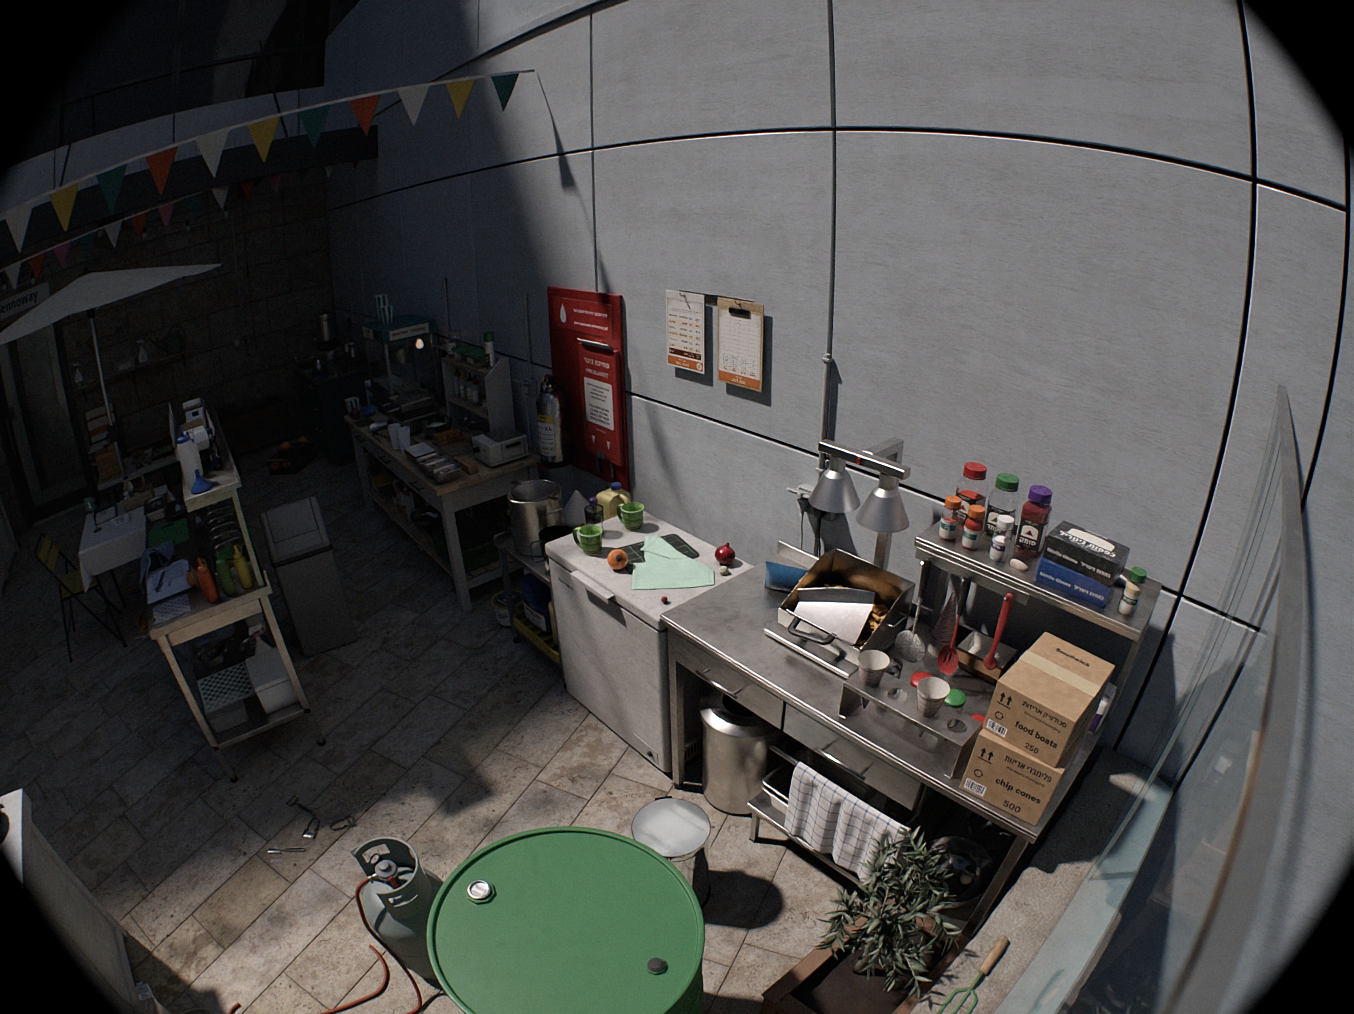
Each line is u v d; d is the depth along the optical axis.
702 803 2.602
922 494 2.154
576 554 2.754
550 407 3.405
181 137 4.799
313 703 3.050
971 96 1.529
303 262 6.404
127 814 2.137
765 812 2.270
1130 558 1.630
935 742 1.706
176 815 2.223
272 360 6.548
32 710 2.560
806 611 2.177
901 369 2.055
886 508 1.873
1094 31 1.166
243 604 2.409
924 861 1.331
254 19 4.839
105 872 1.798
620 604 2.513
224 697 2.663
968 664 1.931
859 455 1.917
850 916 1.344
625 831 2.470
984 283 1.739
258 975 1.628
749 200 2.270
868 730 1.771
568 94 2.792
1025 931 1.274
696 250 2.547
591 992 1.086
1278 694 0.307
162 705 2.866
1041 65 1.331
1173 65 1.048
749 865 2.308
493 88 3.238
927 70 1.589
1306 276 0.999
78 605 3.640
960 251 1.759
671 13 2.177
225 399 6.285
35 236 2.910
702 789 2.656
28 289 4.100
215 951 1.661
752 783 2.444
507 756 2.829
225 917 1.820
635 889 1.332
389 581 4.134
